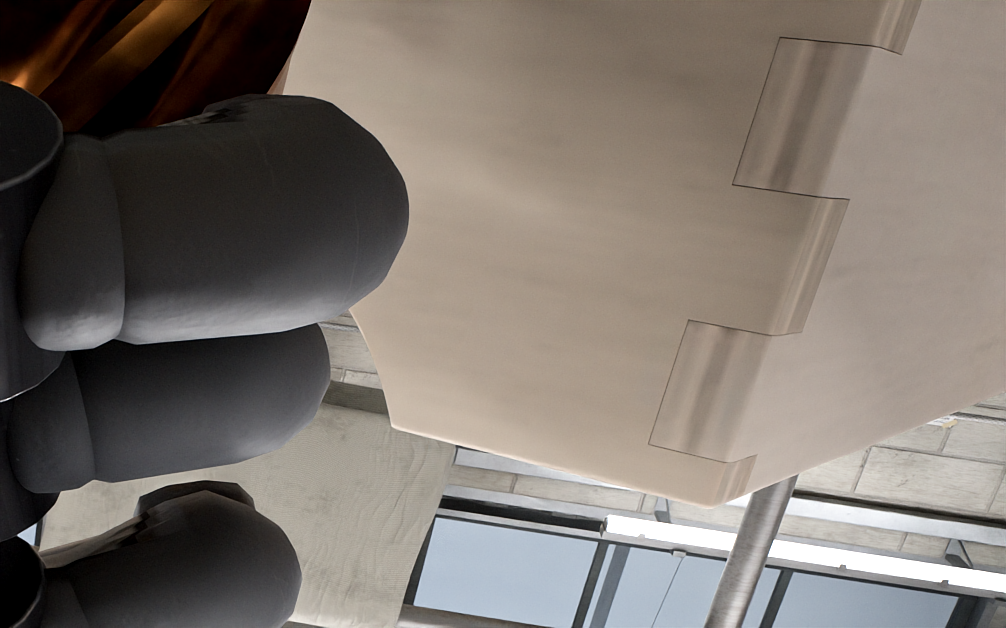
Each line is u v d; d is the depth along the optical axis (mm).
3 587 80
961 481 5193
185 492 87
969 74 121
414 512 1035
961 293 153
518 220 119
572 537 5622
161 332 62
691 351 114
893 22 101
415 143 122
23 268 57
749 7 105
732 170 109
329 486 1035
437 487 1027
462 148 120
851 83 102
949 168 129
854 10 101
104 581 81
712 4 106
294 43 87
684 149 110
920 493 5232
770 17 104
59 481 75
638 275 115
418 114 121
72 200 56
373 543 1048
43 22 85
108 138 58
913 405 158
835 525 5326
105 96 83
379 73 122
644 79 110
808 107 104
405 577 1058
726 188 109
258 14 88
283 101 61
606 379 119
